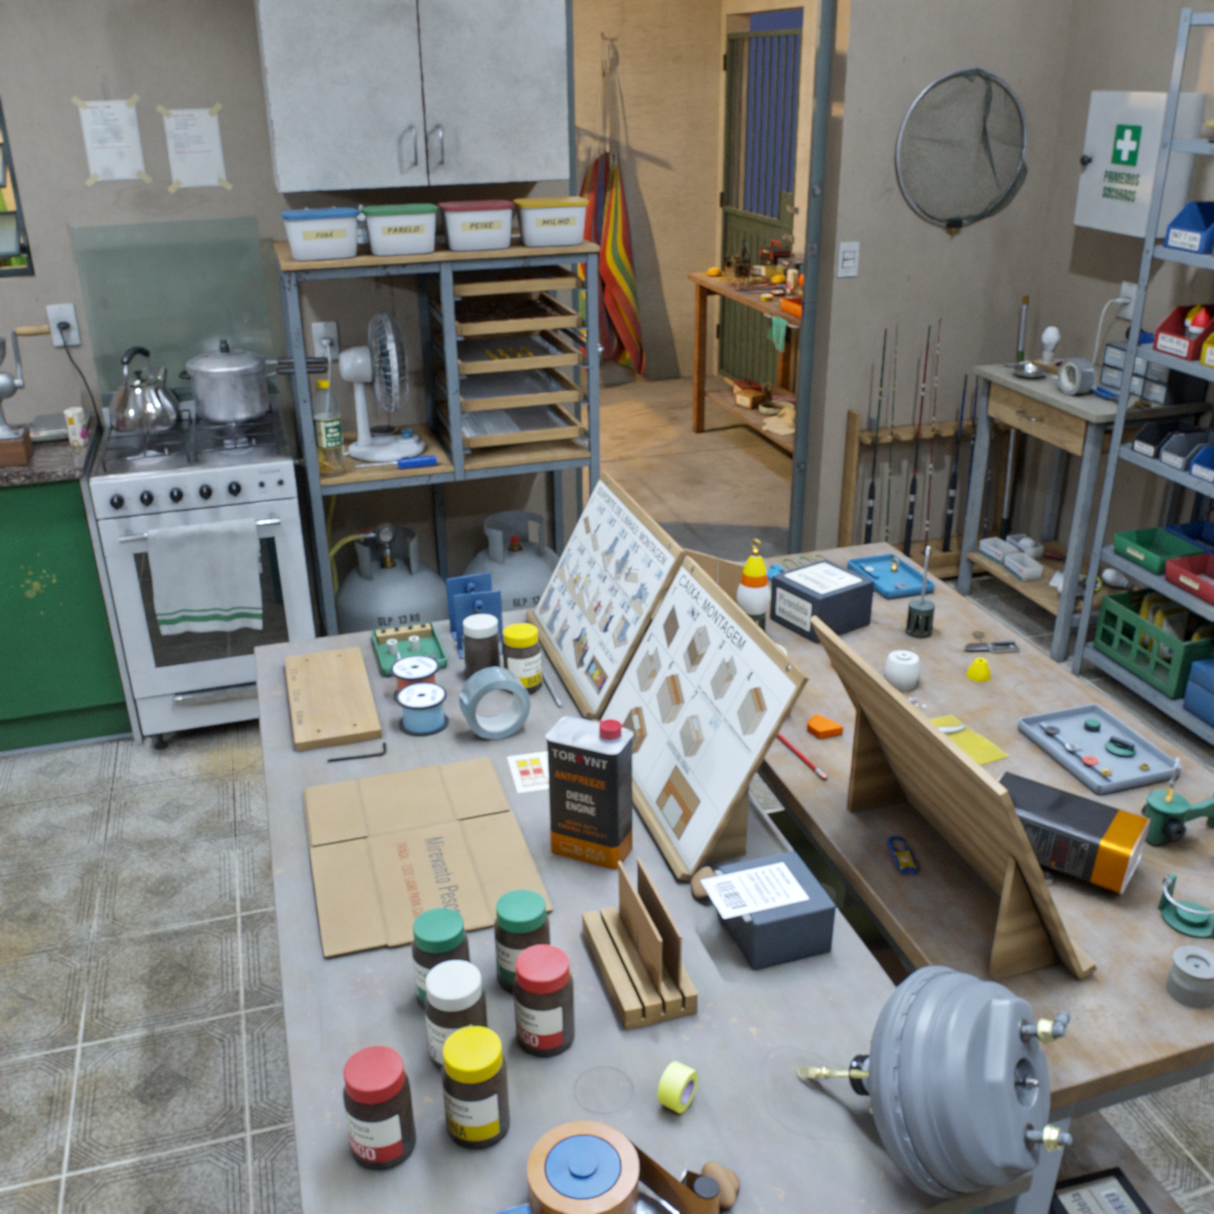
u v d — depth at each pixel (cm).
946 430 428.8
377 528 363.2
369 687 206.2
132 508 305.0
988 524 467.0
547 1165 111.5
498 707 202.9
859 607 213.4
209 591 313.4
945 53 382.5
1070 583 371.7
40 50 307.3
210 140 328.6
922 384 416.1
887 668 194.5
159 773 330.4
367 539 372.4
